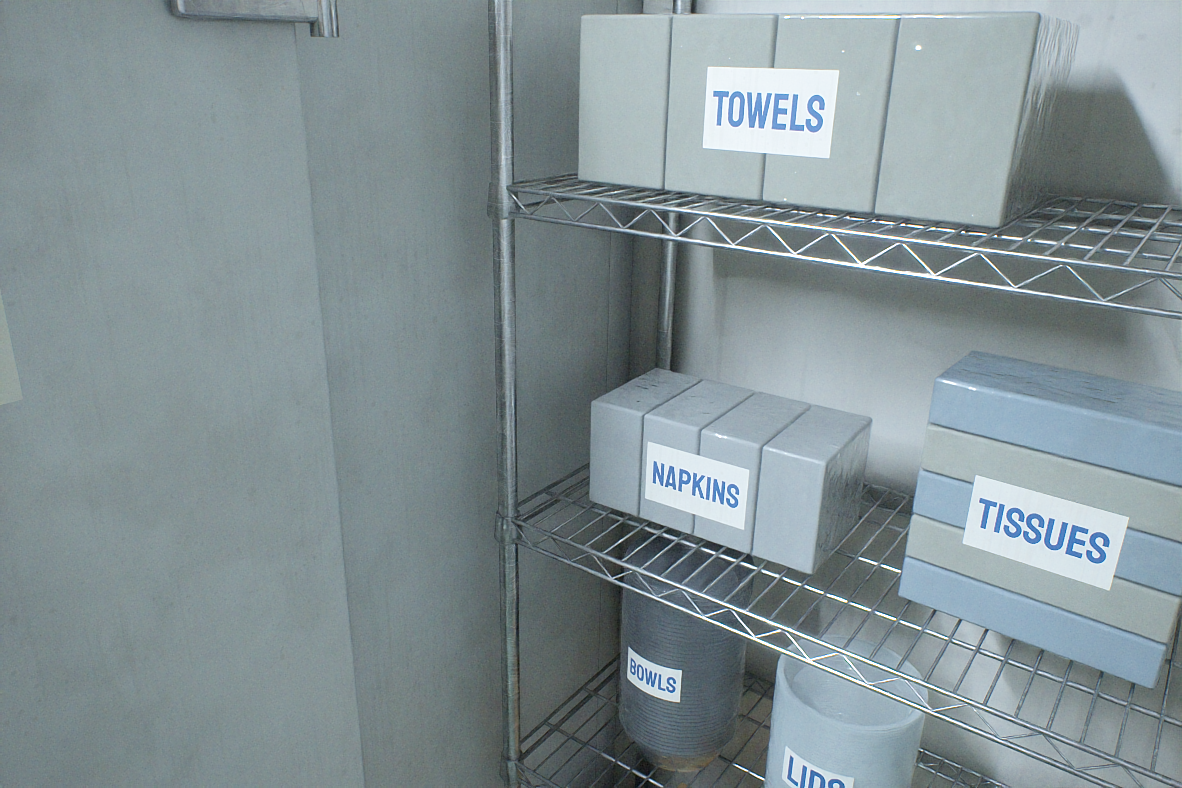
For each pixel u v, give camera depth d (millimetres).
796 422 1027
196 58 659
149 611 733
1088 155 947
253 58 696
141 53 627
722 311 1265
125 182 638
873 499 1208
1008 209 756
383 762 1123
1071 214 883
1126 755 1103
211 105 677
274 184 736
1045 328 1020
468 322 1064
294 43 722
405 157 927
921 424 1139
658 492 1058
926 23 731
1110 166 938
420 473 1056
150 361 684
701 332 1295
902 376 1136
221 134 689
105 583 696
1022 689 1159
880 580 1237
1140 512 772
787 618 1348
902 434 1158
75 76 596
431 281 999
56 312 620
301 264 776
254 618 823
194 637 774
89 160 615
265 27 698
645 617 1126
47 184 597
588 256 1233
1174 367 956
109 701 722
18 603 645
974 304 1059
